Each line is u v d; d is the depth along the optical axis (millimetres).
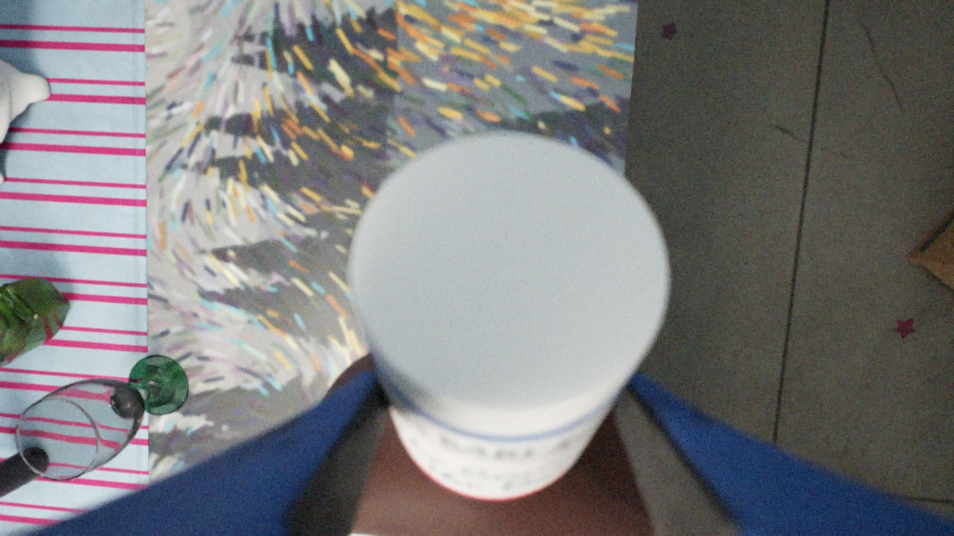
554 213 83
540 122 569
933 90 1348
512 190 85
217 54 588
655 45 1387
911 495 1450
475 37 566
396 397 87
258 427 628
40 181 617
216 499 57
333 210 595
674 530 70
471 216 83
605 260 80
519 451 88
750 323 1438
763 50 1368
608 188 85
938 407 1422
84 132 607
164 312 622
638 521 156
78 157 611
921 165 1367
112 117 603
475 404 72
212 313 618
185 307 620
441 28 568
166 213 610
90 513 55
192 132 599
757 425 1463
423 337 76
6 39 604
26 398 646
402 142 582
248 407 626
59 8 596
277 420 625
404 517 145
